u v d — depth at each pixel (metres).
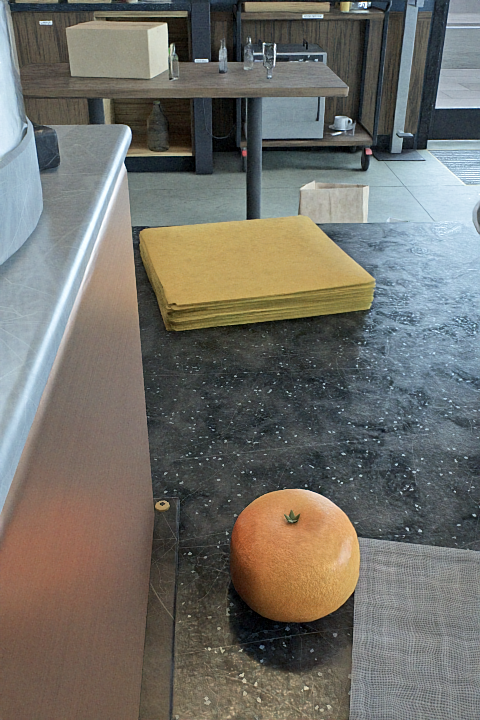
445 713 0.280
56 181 0.204
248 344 0.539
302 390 0.484
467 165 4.312
